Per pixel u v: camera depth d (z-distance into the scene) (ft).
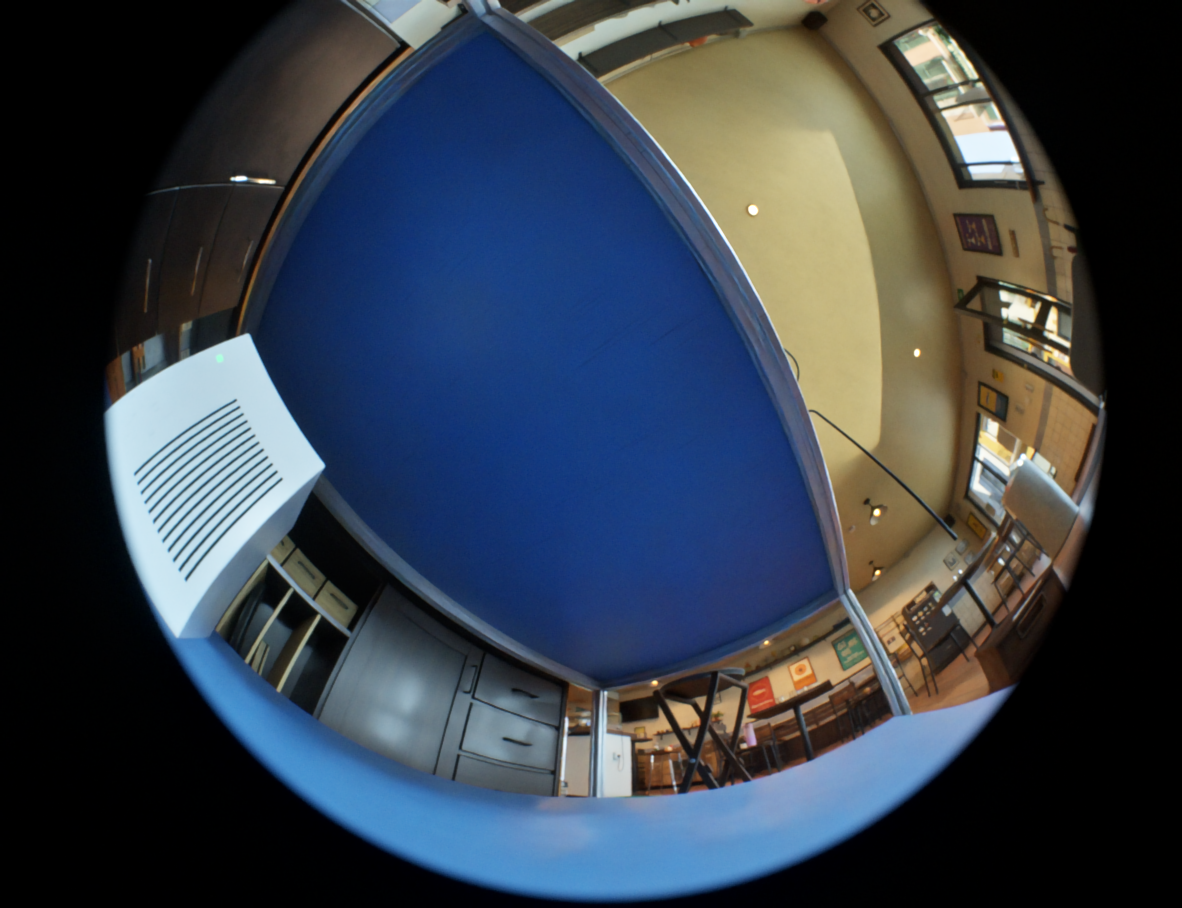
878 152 5.005
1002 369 4.598
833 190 5.781
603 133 1.163
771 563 2.207
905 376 7.555
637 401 1.698
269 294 1.411
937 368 7.375
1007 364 4.237
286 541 1.636
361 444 1.852
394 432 1.803
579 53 3.576
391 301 1.503
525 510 1.983
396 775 0.391
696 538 2.062
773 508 1.976
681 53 4.617
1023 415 3.610
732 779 3.269
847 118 4.757
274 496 0.595
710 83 4.969
